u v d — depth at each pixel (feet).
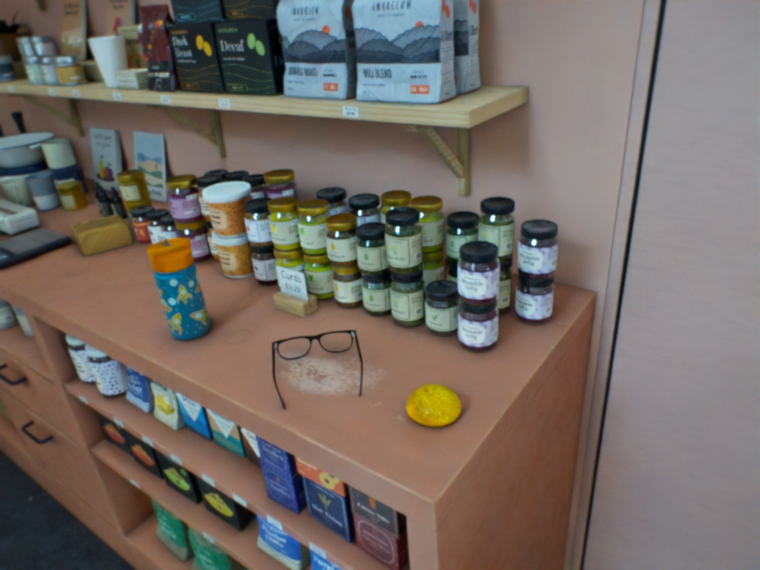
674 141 2.939
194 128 4.832
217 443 3.737
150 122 5.653
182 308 3.251
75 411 4.633
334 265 3.473
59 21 5.864
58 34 5.978
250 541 3.869
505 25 3.199
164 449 3.756
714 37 2.656
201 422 3.744
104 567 5.625
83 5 5.418
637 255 3.304
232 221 3.868
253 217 3.765
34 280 4.305
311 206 3.454
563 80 3.137
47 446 5.656
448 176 3.843
